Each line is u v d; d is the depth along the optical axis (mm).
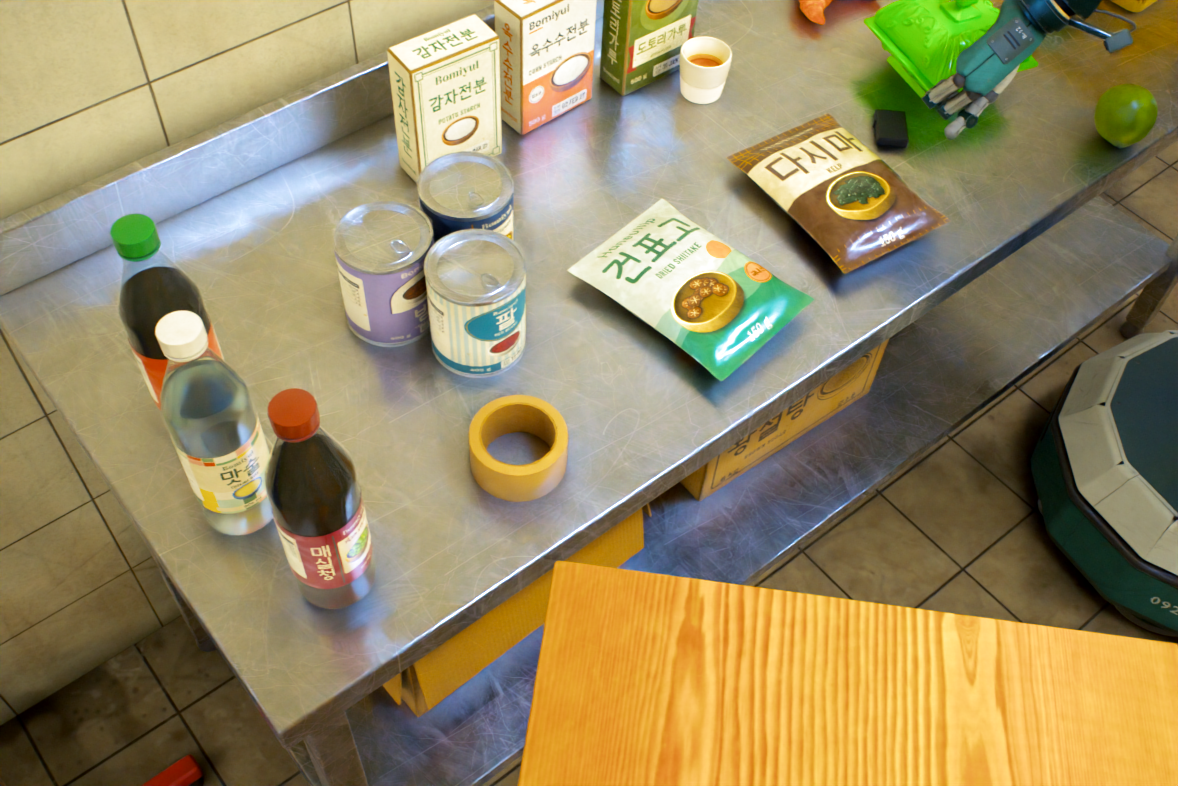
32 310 1286
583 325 1300
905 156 1481
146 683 1931
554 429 1161
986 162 1480
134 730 1884
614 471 1189
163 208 1359
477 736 1661
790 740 890
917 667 929
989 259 1398
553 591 957
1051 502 2080
